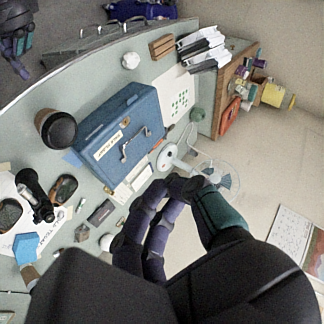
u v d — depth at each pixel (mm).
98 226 586
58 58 498
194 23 501
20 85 667
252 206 799
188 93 711
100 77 351
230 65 710
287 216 732
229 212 50
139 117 406
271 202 796
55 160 353
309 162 904
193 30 519
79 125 355
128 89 408
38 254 399
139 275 55
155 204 86
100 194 546
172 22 428
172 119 709
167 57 495
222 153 1016
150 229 87
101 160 367
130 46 367
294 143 1007
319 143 984
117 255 62
